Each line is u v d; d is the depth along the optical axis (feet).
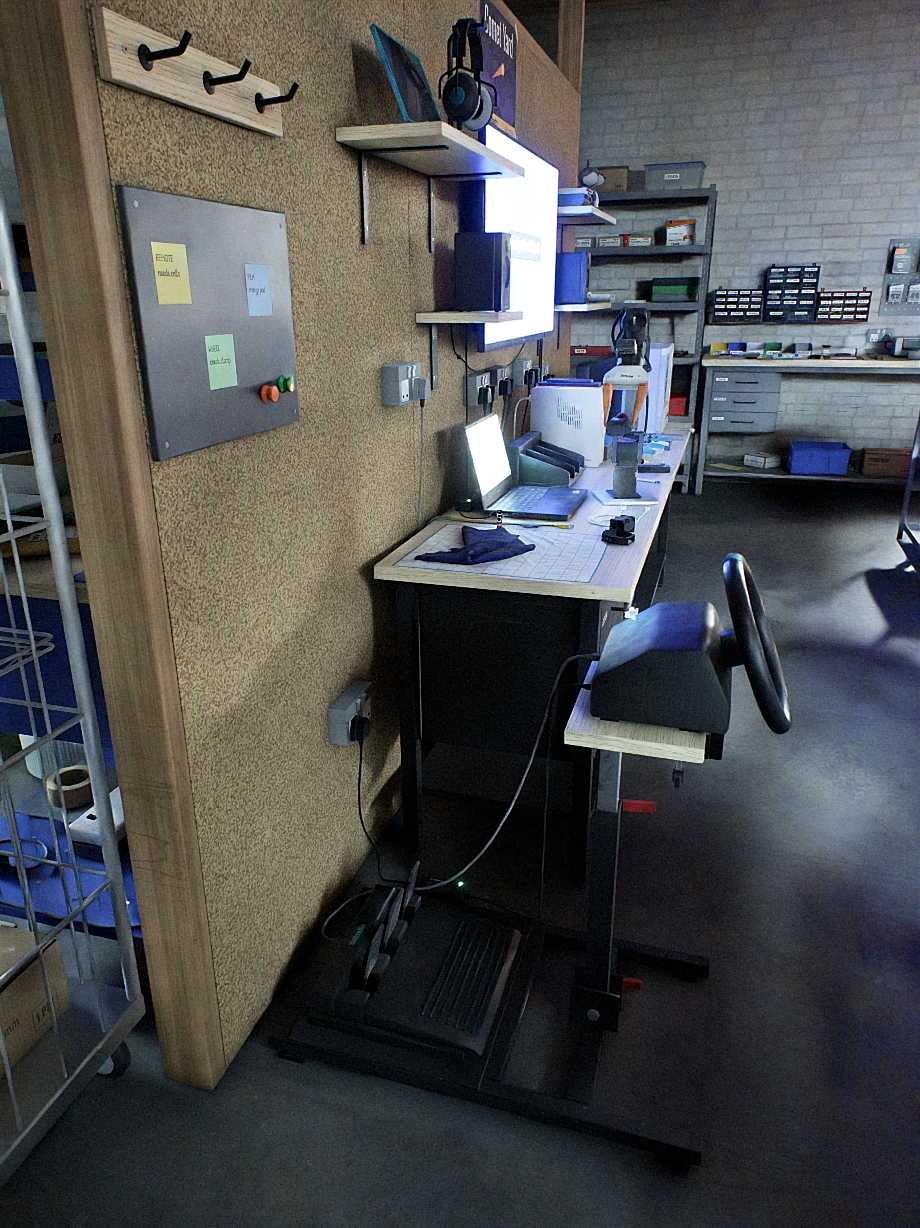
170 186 3.838
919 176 17.652
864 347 18.930
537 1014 5.495
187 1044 4.916
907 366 17.143
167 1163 4.595
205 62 3.904
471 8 7.457
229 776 4.807
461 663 6.488
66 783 6.752
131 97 3.555
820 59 17.499
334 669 6.031
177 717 4.272
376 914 5.856
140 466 3.816
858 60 17.329
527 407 11.015
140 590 3.944
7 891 5.812
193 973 4.705
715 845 7.149
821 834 7.292
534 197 8.985
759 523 17.011
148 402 3.792
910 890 6.619
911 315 18.436
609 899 4.915
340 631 6.066
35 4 3.189
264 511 4.888
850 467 19.391
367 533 6.362
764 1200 4.396
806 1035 5.344
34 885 5.867
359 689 6.251
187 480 4.158
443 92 6.305
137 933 5.416
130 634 4.048
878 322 18.697
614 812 4.718
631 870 6.844
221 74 4.025
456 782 7.039
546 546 6.575
